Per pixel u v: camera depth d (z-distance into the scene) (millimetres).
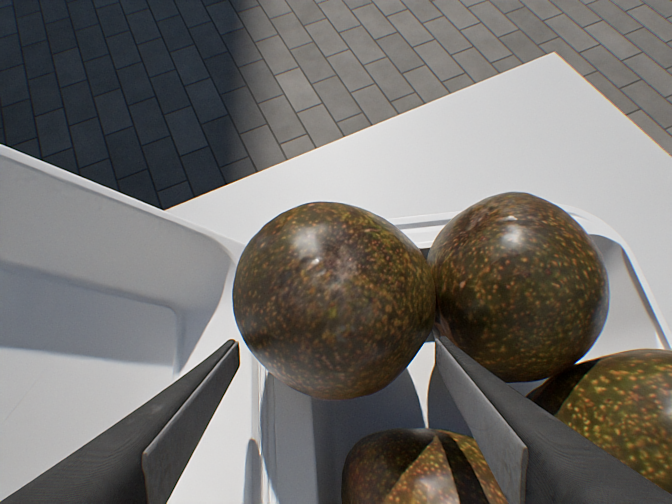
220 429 176
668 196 271
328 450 196
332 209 141
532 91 317
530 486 79
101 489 70
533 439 83
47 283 162
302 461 171
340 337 121
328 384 131
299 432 176
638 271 204
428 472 145
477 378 114
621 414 134
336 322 121
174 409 99
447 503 136
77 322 165
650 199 270
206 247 194
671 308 237
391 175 286
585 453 76
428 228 221
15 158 137
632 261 207
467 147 295
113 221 165
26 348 149
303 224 133
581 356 159
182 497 169
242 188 285
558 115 305
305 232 131
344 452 207
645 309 200
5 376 141
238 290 138
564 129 299
